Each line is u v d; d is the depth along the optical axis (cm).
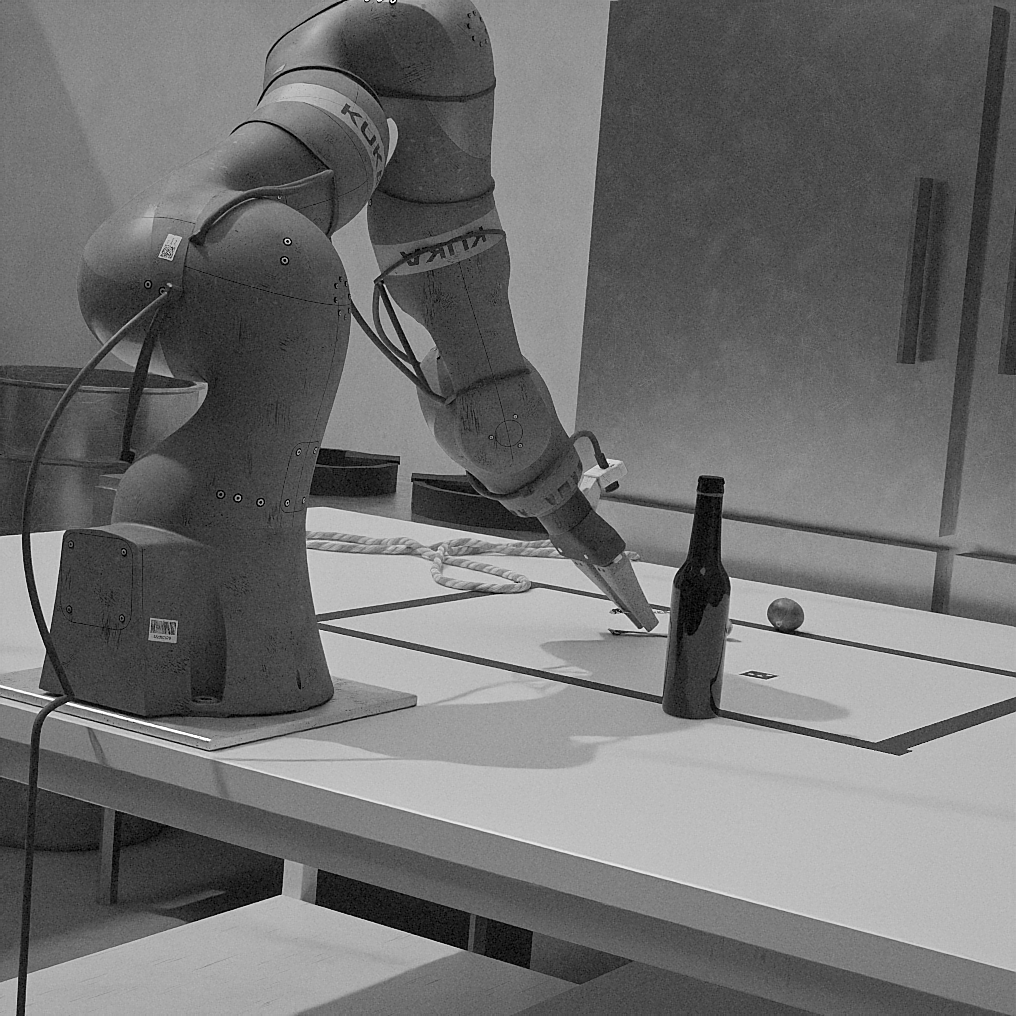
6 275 502.4
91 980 297.4
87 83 484.9
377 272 443.6
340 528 316.3
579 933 161.3
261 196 193.3
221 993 296.4
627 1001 247.4
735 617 267.3
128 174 479.7
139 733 185.4
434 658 227.4
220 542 190.3
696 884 154.6
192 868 428.0
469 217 226.3
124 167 480.2
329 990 300.8
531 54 420.1
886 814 178.3
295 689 193.2
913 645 257.7
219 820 180.5
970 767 197.4
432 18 217.4
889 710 219.5
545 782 179.9
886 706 221.3
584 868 159.6
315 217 206.0
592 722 203.4
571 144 416.3
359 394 447.9
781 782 186.2
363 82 213.5
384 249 228.4
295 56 217.6
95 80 483.5
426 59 218.2
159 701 187.0
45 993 291.2
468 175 224.7
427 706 204.6
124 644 186.5
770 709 215.4
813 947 149.5
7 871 416.8
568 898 161.7
